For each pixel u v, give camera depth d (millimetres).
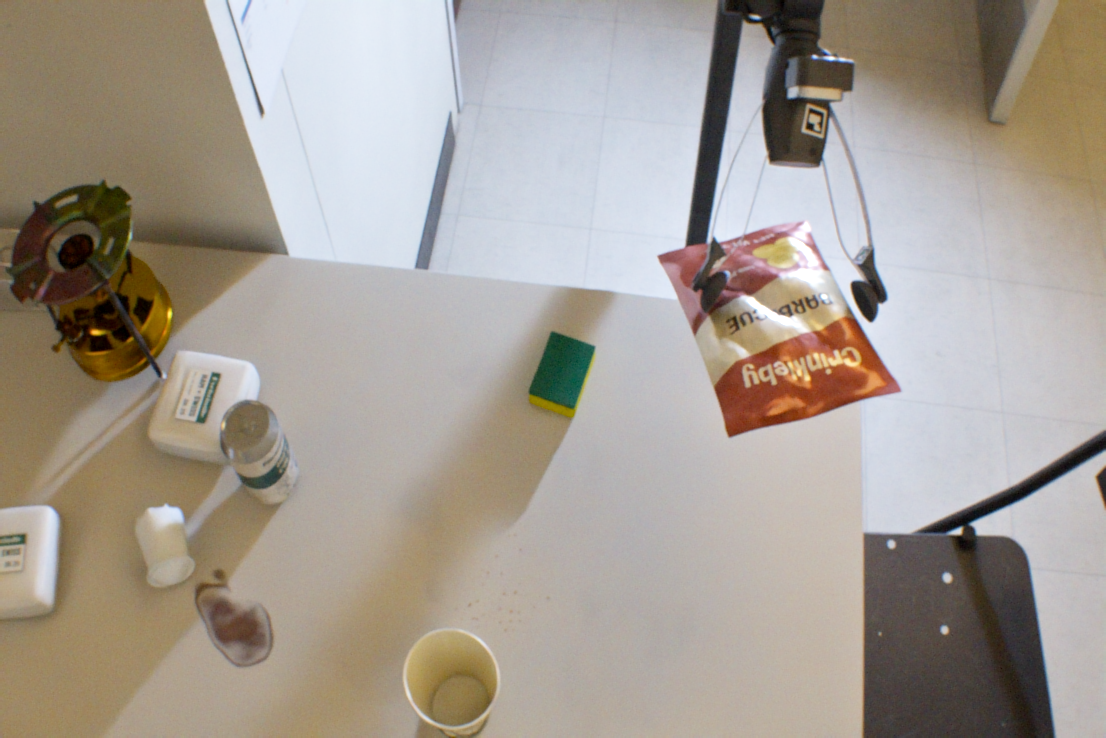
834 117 896
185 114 1106
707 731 989
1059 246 2147
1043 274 2114
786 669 1014
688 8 2518
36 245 1057
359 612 1059
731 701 1002
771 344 876
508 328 1213
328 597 1067
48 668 1036
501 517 1103
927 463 1920
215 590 1074
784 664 1016
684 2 2529
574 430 1148
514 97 2391
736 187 2245
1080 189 2221
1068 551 1822
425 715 949
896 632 1312
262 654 1040
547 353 1168
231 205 1233
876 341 2050
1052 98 2355
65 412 1183
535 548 1086
